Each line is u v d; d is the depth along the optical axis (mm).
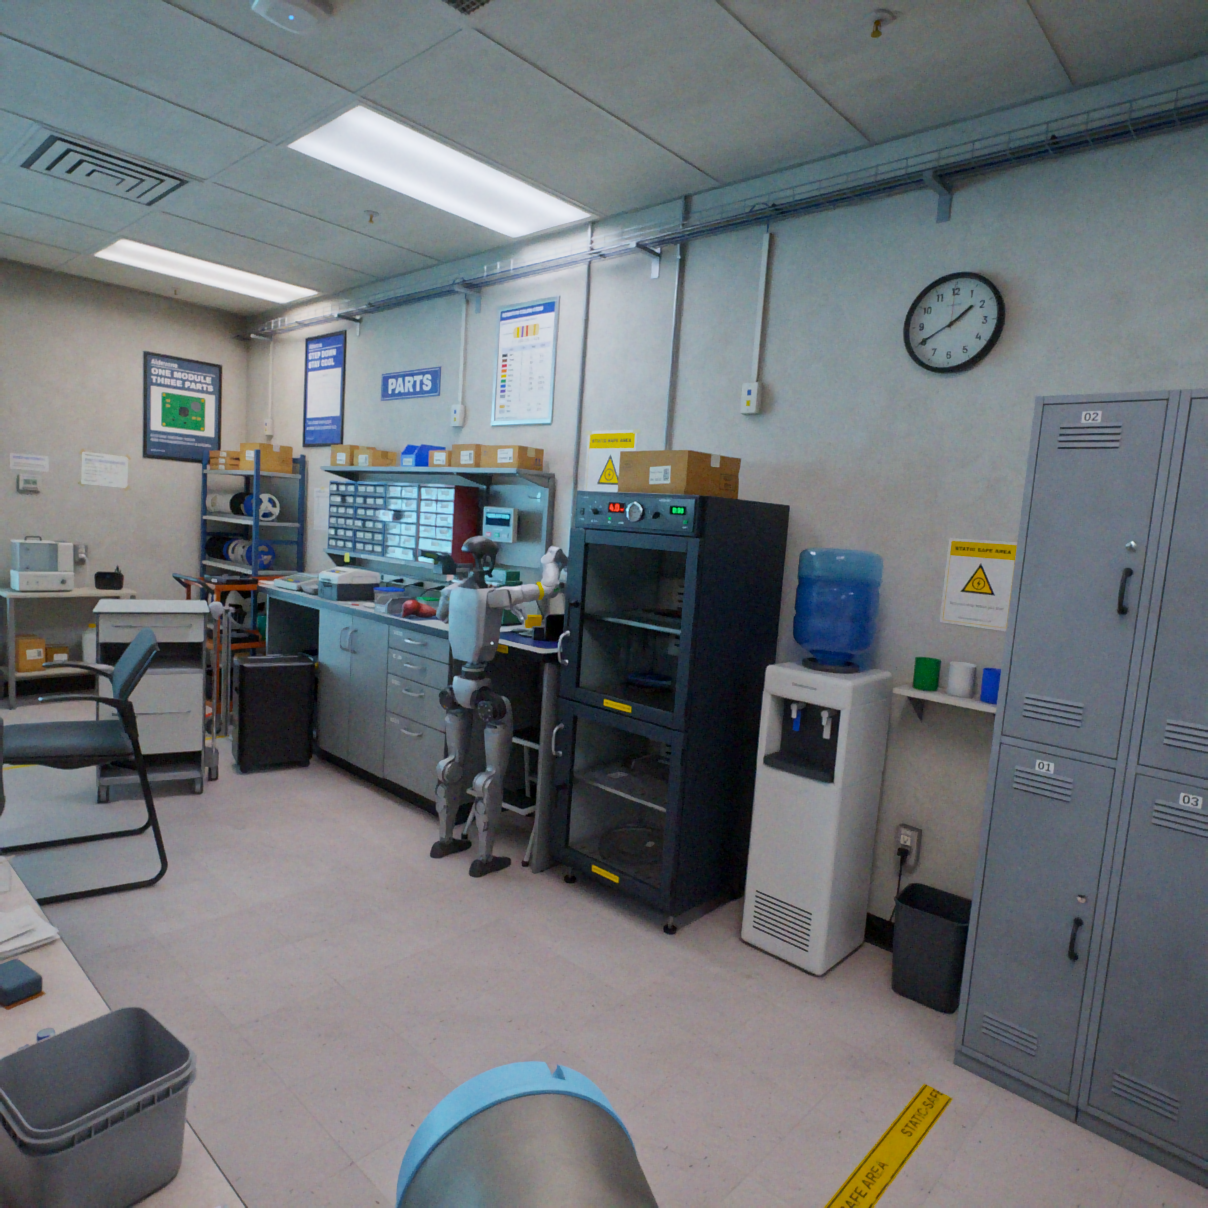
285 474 5371
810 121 2601
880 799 2787
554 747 3003
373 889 2959
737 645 2803
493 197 3404
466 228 3810
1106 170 2271
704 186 3153
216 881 2937
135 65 2546
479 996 2352
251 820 3509
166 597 5860
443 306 4388
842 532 2850
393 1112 1879
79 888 2816
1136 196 2225
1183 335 2164
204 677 3690
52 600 5342
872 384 2757
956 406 2571
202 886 2892
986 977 2120
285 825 3481
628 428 3513
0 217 4126
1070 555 1954
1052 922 2008
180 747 3686
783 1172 1783
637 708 2767
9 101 2849
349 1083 1963
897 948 2501
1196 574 1786
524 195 3359
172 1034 733
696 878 2797
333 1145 1771
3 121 3012
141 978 2325
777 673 2616
